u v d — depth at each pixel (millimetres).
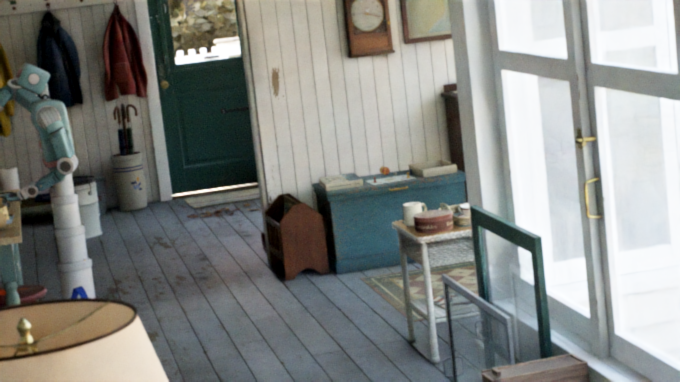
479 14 4787
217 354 7000
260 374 6587
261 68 8673
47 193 11282
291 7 8662
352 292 7933
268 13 8639
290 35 8683
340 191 8340
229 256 9260
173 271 9001
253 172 11995
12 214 6831
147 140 11640
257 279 8515
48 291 8832
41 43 11322
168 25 11672
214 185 11942
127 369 1567
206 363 6864
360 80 8806
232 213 10753
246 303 7960
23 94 6987
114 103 11548
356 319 7357
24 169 11471
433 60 8884
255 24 8631
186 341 7305
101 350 1547
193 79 11794
